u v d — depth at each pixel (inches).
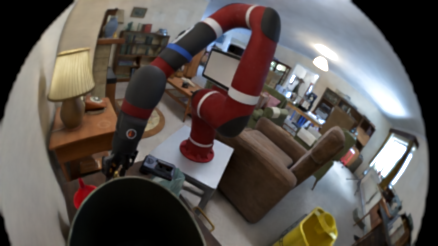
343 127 81.77
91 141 25.41
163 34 99.07
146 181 10.35
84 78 17.49
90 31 18.74
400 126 73.28
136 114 12.96
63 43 14.96
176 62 16.13
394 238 22.95
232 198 52.14
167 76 17.32
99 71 31.48
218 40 257.47
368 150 139.99
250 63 15.21
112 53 88.66
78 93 17.52
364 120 134.27
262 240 48.63
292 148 59.28
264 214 45.38
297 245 35.23
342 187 108.61
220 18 13.85
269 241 49.10
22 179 6.86
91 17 15.33
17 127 5.60
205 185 30.07
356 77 97.15
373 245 38.96
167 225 12.07
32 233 6.14
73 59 13.27
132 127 12.54
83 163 34.60
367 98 120.59
